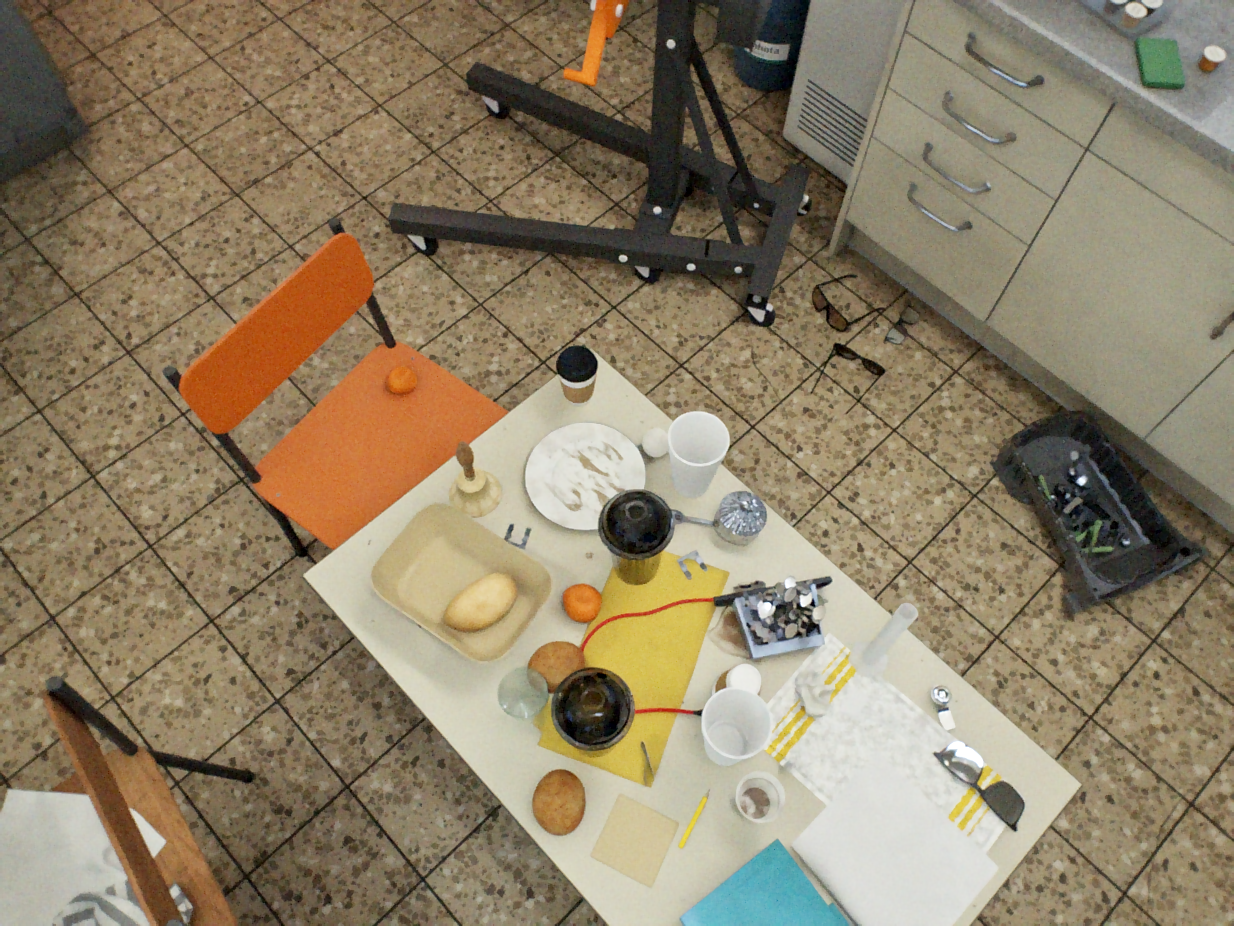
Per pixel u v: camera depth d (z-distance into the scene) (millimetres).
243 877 1986
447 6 3113
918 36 2034
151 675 2163
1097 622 2251
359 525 1838
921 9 1988
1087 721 2151
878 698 1414
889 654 1447
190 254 2669
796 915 1208
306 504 1855
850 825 1336
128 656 2181
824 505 2370
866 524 2349
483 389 2497
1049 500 2276
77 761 1319
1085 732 2141
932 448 2443
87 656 2179
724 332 2585
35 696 2139
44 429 2427
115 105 2903
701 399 2494
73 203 2739
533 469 1552
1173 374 2103
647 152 2665
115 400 2466
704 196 2788
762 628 1451
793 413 2481
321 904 1966
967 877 1310
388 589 1445
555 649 1383
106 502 2343
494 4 3120
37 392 2472
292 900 1969
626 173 2821
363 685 2160
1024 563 2312
